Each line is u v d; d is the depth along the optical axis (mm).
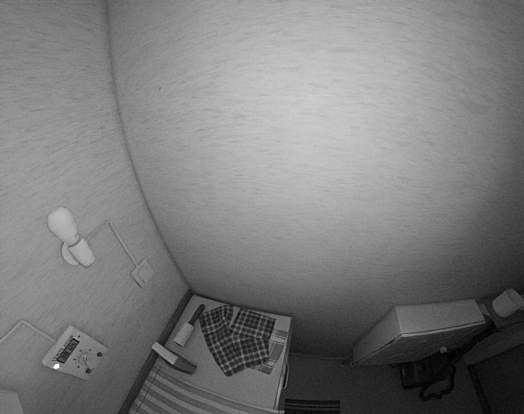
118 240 410
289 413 733
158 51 250
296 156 335
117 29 211
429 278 428
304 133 307
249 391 420
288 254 488
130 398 298
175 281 680
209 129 340
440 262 385
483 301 409
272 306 691
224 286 682
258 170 370
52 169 204
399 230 366
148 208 529
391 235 379
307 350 1027
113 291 375
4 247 109
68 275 243
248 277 599
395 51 181
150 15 197
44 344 141
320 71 239
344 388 847
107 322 330
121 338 364
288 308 674
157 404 324
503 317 297
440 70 168
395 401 650
